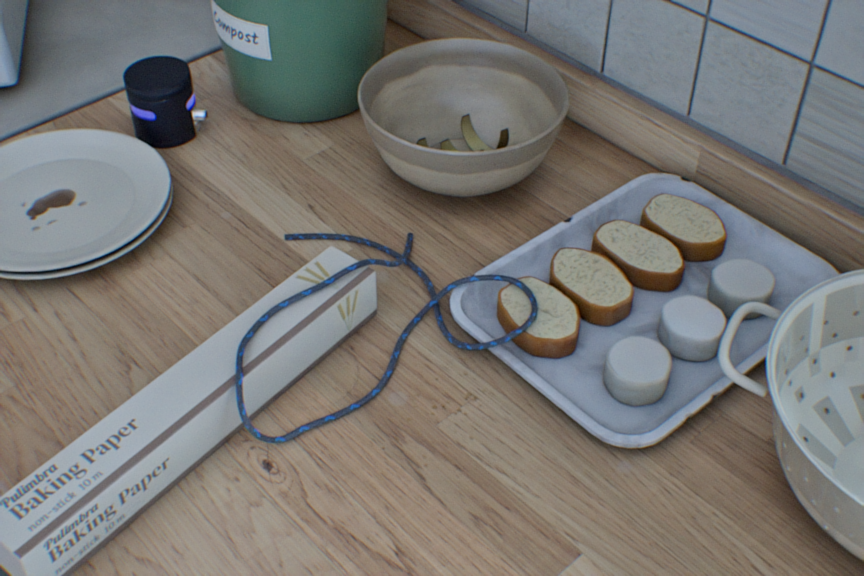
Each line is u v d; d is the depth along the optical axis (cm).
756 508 71.5
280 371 77.3
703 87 93.7
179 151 101.9
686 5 90.8
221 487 72.7
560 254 87.1
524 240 92.1
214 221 94.0
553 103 96.6
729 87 91.5
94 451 69.0
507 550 69.0
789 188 89.4
